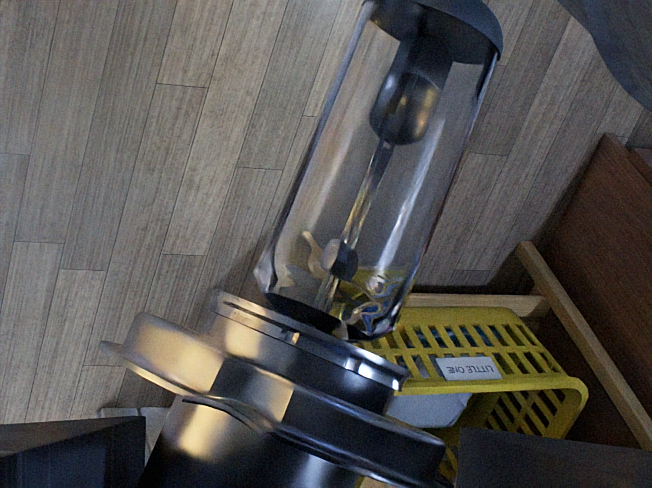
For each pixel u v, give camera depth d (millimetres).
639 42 737
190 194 1482
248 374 105
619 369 1500
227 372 106
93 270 1530
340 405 103
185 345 109
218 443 112
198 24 1324
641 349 1458
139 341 115
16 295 1530
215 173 1468
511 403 1618
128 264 1536
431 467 111
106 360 1644
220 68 1368
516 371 1447
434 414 1653
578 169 1603
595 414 1543
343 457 102
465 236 1638
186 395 98
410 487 104
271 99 1412
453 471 1657
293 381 104
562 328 1637
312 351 110
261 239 1557
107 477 118
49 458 98
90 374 1656
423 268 1662
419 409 1635
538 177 1595
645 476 80
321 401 103
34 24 1280
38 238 1476
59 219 1463
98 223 1481
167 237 1520
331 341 110
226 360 106
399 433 105
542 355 1680
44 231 1471
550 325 1666
